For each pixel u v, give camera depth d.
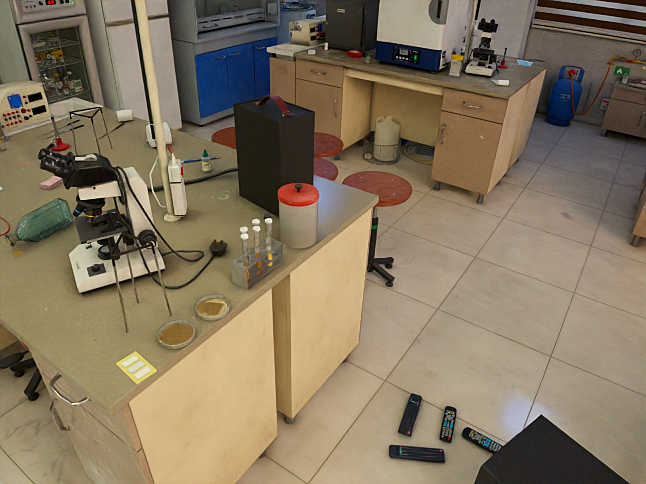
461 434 1.949
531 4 4.924
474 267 2.925
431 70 3.465
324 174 2.630
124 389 1.054
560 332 2.465
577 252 3.095
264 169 1.645
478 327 2.484
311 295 1.656
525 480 1.424
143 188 1.307
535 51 5.241
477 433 1.930
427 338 2.408
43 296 1.304
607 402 2.093
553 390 2.147
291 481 1.762
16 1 3.154
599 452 1.883
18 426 1.903
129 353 1.143
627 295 2.734
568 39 5.004
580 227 3.363
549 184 3.927
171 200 1.626
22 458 1.787
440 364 2.266
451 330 2.461
